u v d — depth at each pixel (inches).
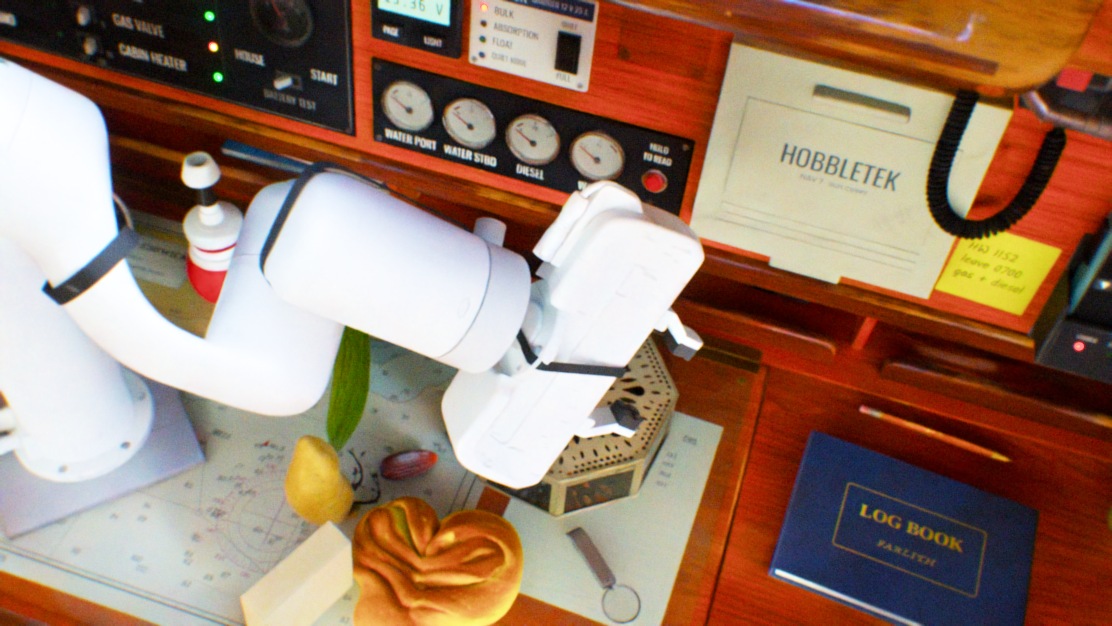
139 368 23.36
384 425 41.30
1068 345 34.05
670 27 33.31
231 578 37.09
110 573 36.95
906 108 31.25
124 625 35.85
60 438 37.50
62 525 37.95
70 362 35.13
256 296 24.20
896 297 37.28
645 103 35.32
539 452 27.31
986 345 36.96
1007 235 34.41
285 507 38.89
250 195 48.33
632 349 26.38
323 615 36.45
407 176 39.94
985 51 16.95
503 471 27.17
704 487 40.40
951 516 39.48
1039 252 34.46
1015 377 44.53
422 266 22.84
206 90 40.55
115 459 38.78
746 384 43.51
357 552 36.65
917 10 17.18
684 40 33.45
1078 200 32.92
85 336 35.24
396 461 39.16
